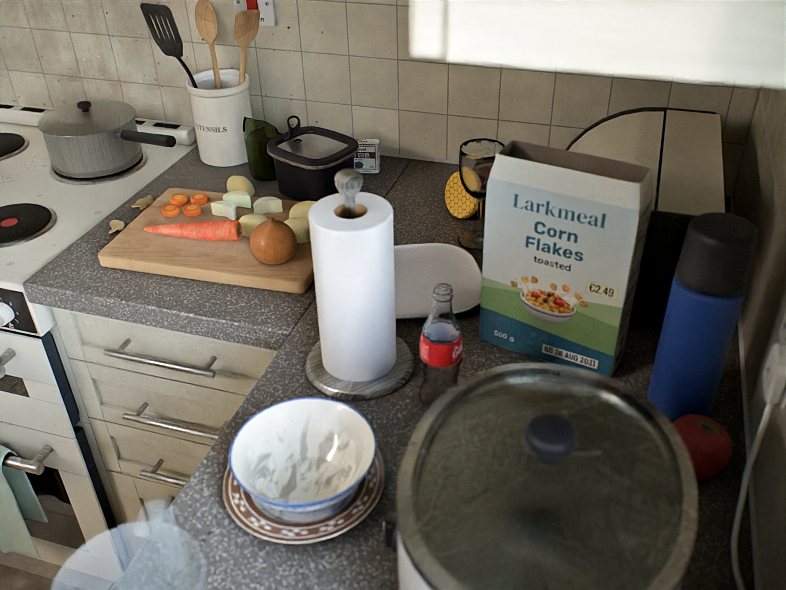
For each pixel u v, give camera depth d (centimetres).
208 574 78.7
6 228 139.1
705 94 134.1
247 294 119.5
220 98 148.8
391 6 142.6
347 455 88.2
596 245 91.7
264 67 157.7
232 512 82.6
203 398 131.8
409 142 156.9
